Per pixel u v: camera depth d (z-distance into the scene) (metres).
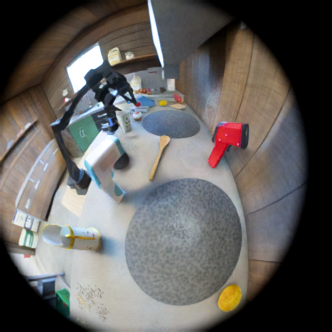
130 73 0.970
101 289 0.073
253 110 0.095
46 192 0.955
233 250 0.092
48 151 1.055
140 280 0.103
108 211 0.230
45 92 0.734
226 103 0.211
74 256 0.124
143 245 0.164
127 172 0.309
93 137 1.361
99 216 0.220
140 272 0.118
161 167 0.303
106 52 0.618
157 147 0.366
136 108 0.647
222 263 0.084
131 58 0.656
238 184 0.195
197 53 0.239
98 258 0.138
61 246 0.067
